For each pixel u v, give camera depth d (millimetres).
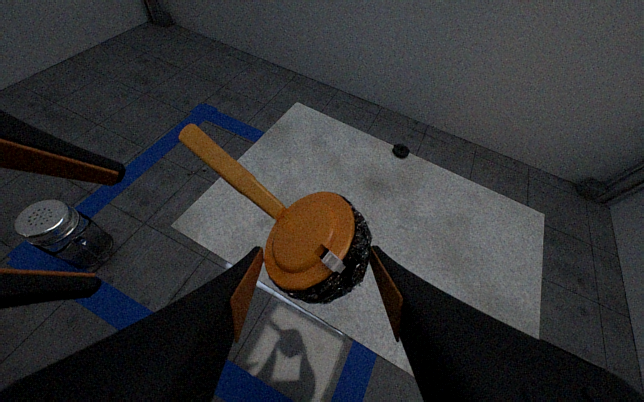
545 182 539
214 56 653
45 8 521
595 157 494
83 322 322
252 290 113
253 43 647
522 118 502
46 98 516
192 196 433
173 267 369
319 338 340
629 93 409
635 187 475
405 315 84
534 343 64
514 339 65
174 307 80
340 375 321
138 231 391
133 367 57
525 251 441
